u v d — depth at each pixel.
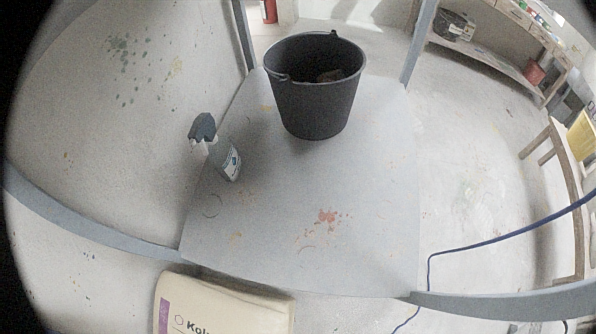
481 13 1.123
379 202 0.613
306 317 0.653
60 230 0.137
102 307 0.202
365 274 0.519
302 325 0.637
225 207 0.601
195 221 0.576
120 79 0.275
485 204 0.846
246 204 0.607
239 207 0.602
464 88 1.263
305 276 0.518
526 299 0.122
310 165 0.667
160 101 0.441
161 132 0.474
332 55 0.648
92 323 0.142
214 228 0.570
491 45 1.393
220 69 0.715
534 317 0.092
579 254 0.298
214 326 0.345
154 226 0.470
